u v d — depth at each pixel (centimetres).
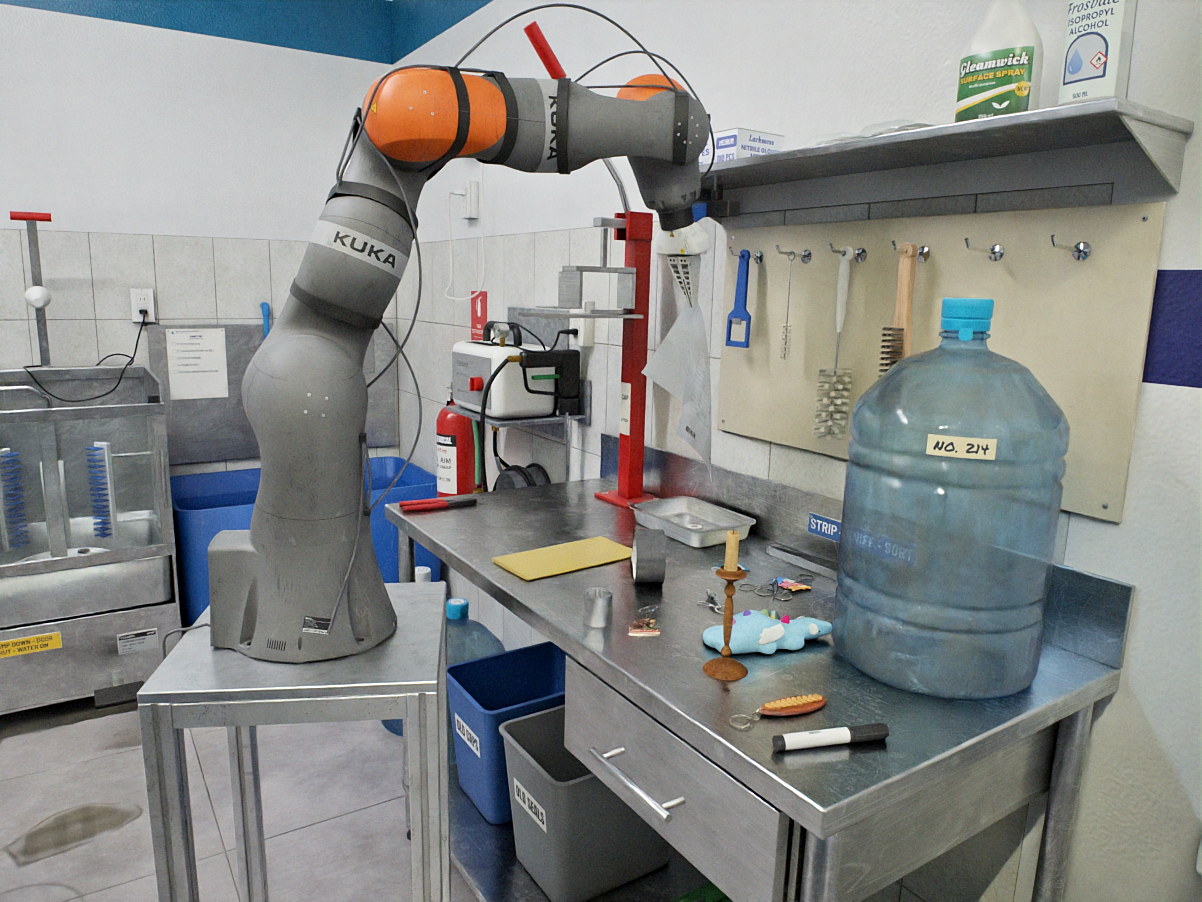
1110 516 109.7
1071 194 111.6
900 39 132.0
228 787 218.4
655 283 192.3
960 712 98.1
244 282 308.8
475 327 278.0
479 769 182.9
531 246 241.0
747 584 139.3
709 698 100.5
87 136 273.9
